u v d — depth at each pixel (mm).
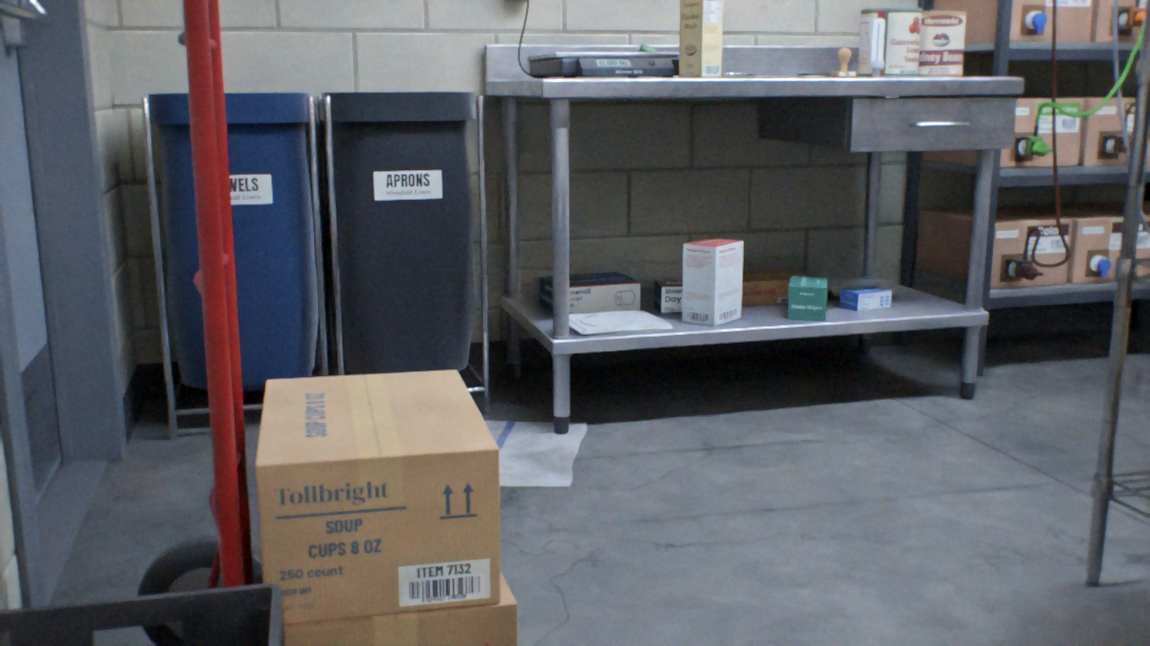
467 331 2946
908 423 2856
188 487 2424
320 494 1262
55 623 1135
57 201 2456
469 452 1292
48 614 1132
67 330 2518
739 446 2681
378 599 1305
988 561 2029
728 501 2328
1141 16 3128
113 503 2333
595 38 3242
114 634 1774
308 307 2822
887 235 3633
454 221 2849
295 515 1260
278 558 1266
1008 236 3272
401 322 2857
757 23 3364
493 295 3325
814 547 2095
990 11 3195
